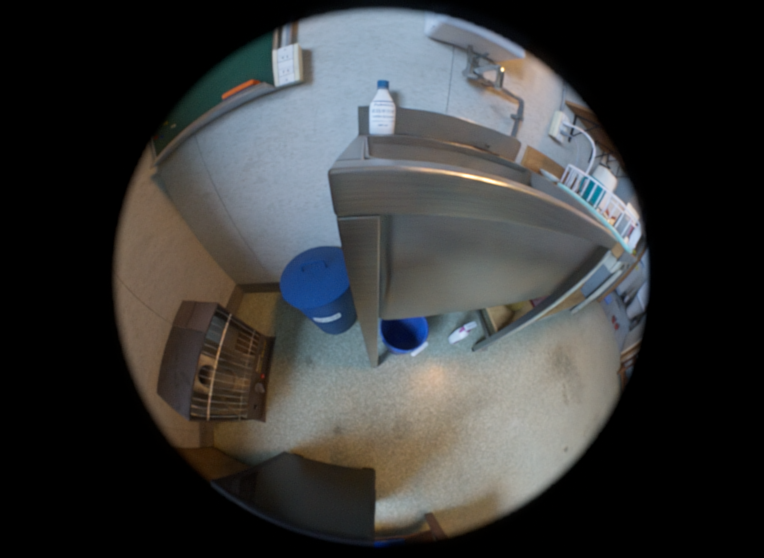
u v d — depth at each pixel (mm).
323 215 604
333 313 622
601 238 112
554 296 323
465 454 434
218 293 714
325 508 137
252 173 407
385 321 745
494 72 173
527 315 432
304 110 294
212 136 244
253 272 817
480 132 351
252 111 243
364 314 210
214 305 420
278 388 627
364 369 734
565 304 731
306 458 406
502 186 80
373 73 231
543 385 580
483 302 278
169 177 248
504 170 368
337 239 710
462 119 325
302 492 182
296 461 355
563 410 424
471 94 261
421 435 524
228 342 578
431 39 126
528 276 220
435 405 615
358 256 125
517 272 206
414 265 174
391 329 872
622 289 838
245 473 157
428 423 560
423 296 231
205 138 234
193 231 501
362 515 130
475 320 906
